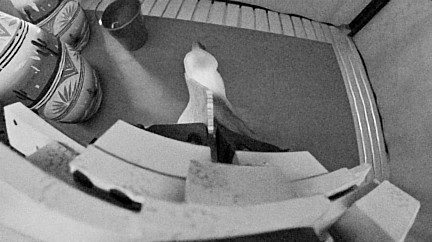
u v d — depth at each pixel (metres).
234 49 0.373
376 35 0.461
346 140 0.302
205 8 0.428
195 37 0.360
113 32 0.207
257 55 0.383
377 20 0.452
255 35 0.420
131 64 0.266
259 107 0.306
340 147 0.288
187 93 0.278
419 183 0.136
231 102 0.295
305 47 0.451
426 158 0.160
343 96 0.384
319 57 0.445
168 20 0.364
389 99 0.358
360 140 0.310
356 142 0.303
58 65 0.086
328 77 0.409
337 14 0.538
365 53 0.512
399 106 0.316
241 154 0.052
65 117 0.091
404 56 0.330
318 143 0.285
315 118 0.322
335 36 0.541
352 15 0.528
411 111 0.269
